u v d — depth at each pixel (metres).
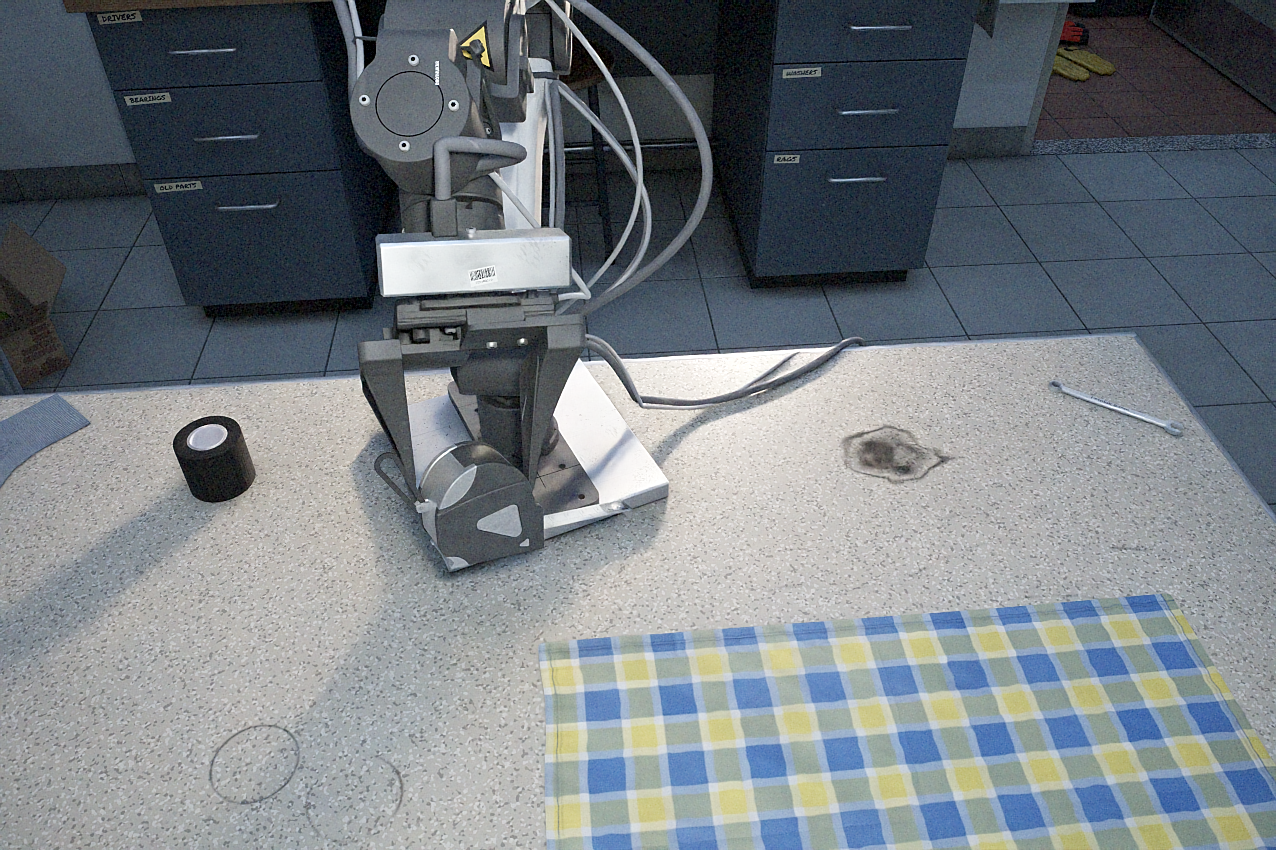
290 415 0.937
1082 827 0.635
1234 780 0.658
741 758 0.672
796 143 2.201
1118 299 2.501
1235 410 2.179
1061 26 2.833
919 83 2.135
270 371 2.272
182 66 1.962
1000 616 0.762
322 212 2.200
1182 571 0.796
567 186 2.929
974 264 2.620
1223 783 0.656
